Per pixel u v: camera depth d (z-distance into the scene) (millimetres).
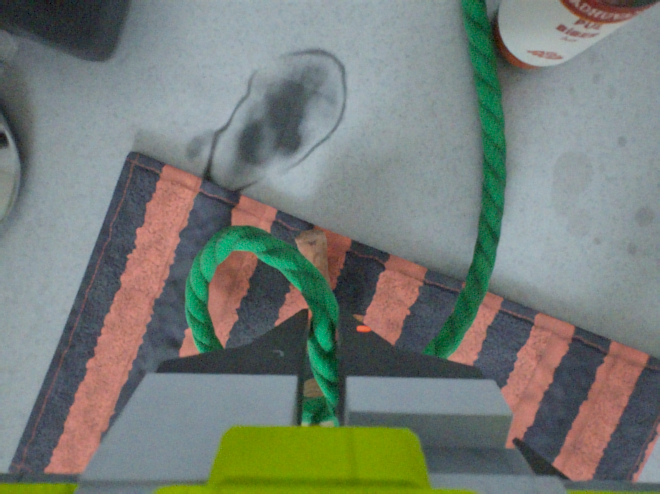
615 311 212
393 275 207
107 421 215
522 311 208
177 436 77
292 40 201
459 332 184
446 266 211
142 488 69
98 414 215
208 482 60
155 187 203
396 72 202
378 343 119
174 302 209
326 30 201
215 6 200
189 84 203
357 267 207
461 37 200
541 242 209
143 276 208
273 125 204
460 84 202
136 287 209
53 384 213
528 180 206
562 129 204
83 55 173
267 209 204
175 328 210
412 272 206
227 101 204
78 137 206
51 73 204
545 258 210
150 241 206
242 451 61
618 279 210
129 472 70
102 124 206
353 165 206
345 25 200
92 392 214
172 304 209
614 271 210
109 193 209
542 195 207
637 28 200
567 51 168
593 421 213
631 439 213
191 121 205
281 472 58
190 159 207
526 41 172
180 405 85
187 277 208
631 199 207
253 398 87
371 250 206
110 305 209
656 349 213
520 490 70
